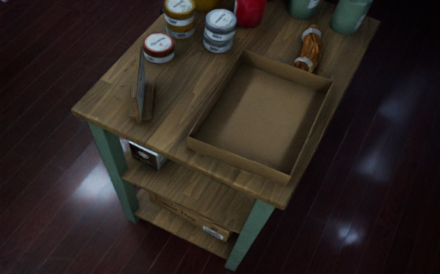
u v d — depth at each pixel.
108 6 2.089
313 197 1.642
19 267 1.419
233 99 0.874
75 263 1.441
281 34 0.986
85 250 1.466
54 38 1.953
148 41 0.888
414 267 1.530
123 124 0.824
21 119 1.716
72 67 1.875
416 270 1.525
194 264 1.472
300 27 1.003
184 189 1.125
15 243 1.459
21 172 1.597
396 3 2.277
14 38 1.934
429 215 1.642
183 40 0.951
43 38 1.948
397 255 1.548
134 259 1.464
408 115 1.888
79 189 1.580
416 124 1.866
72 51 1.922
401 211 1.641
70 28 1.993
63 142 1.677
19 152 1.639
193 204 1.105
